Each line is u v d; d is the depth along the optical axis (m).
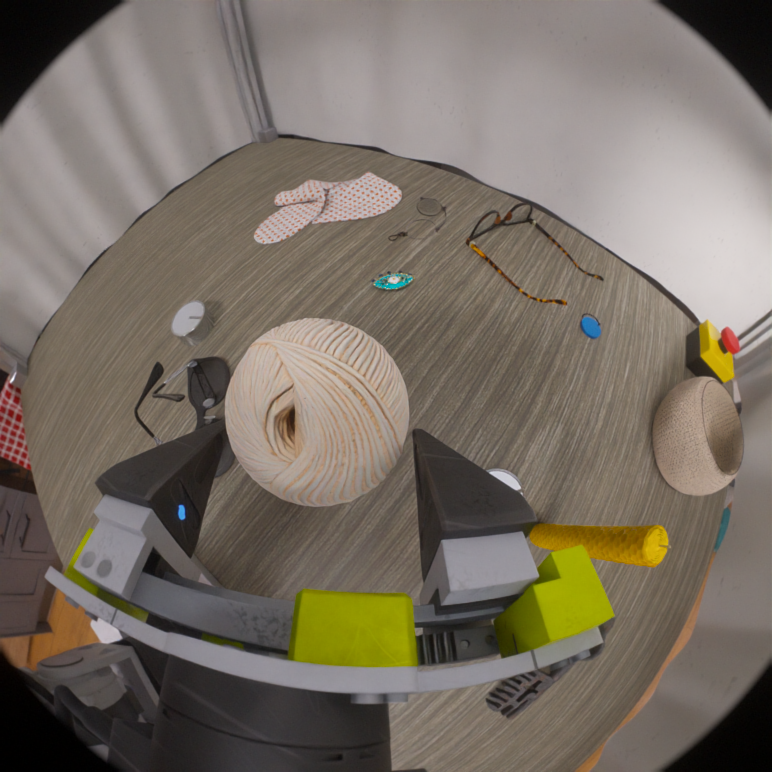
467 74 0.259
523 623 0.051
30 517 0.454
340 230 0.353
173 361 0.281
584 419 0.249
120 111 0.221
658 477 0.220
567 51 0.144
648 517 0.205
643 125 0.164
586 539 0.134
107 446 0.240
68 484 0.216
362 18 0.208
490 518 0.066
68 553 0.178
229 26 0.208
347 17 0.209
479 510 0.069
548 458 0.236
